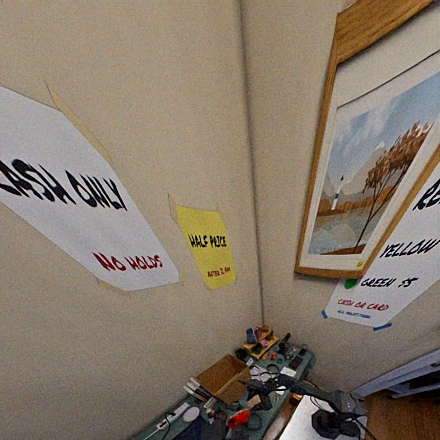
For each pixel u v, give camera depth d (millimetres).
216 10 562
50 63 407
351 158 556
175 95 516
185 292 634
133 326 557
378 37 489
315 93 565
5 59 386
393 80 495
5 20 385
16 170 397
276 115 623
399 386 1554
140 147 480
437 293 636
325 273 732
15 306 434
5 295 425
